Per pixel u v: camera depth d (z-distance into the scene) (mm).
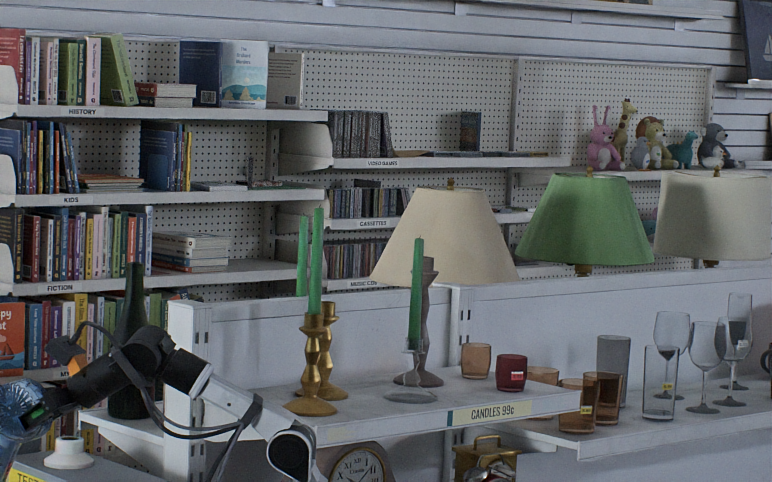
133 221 5504
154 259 5830
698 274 3861
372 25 6514
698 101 7743
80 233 5381
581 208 3833
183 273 5676
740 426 3482
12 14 5531
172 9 5924
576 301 3606
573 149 7244
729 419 3456
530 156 6726
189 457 2976
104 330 2507
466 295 3368
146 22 5862
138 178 5538
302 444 2477
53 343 2549
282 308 3099
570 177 3864
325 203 6043
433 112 6703
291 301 3111
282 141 6205
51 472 2946
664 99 7589
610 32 7381
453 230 3555
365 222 6098
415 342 2996
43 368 5350
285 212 6207
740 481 4046
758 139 8132
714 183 4104
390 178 6596
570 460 3649
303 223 3333
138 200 5471
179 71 5882
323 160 6014
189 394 2505
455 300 3363
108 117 5366
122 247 5491
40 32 5604
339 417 2833
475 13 6854
